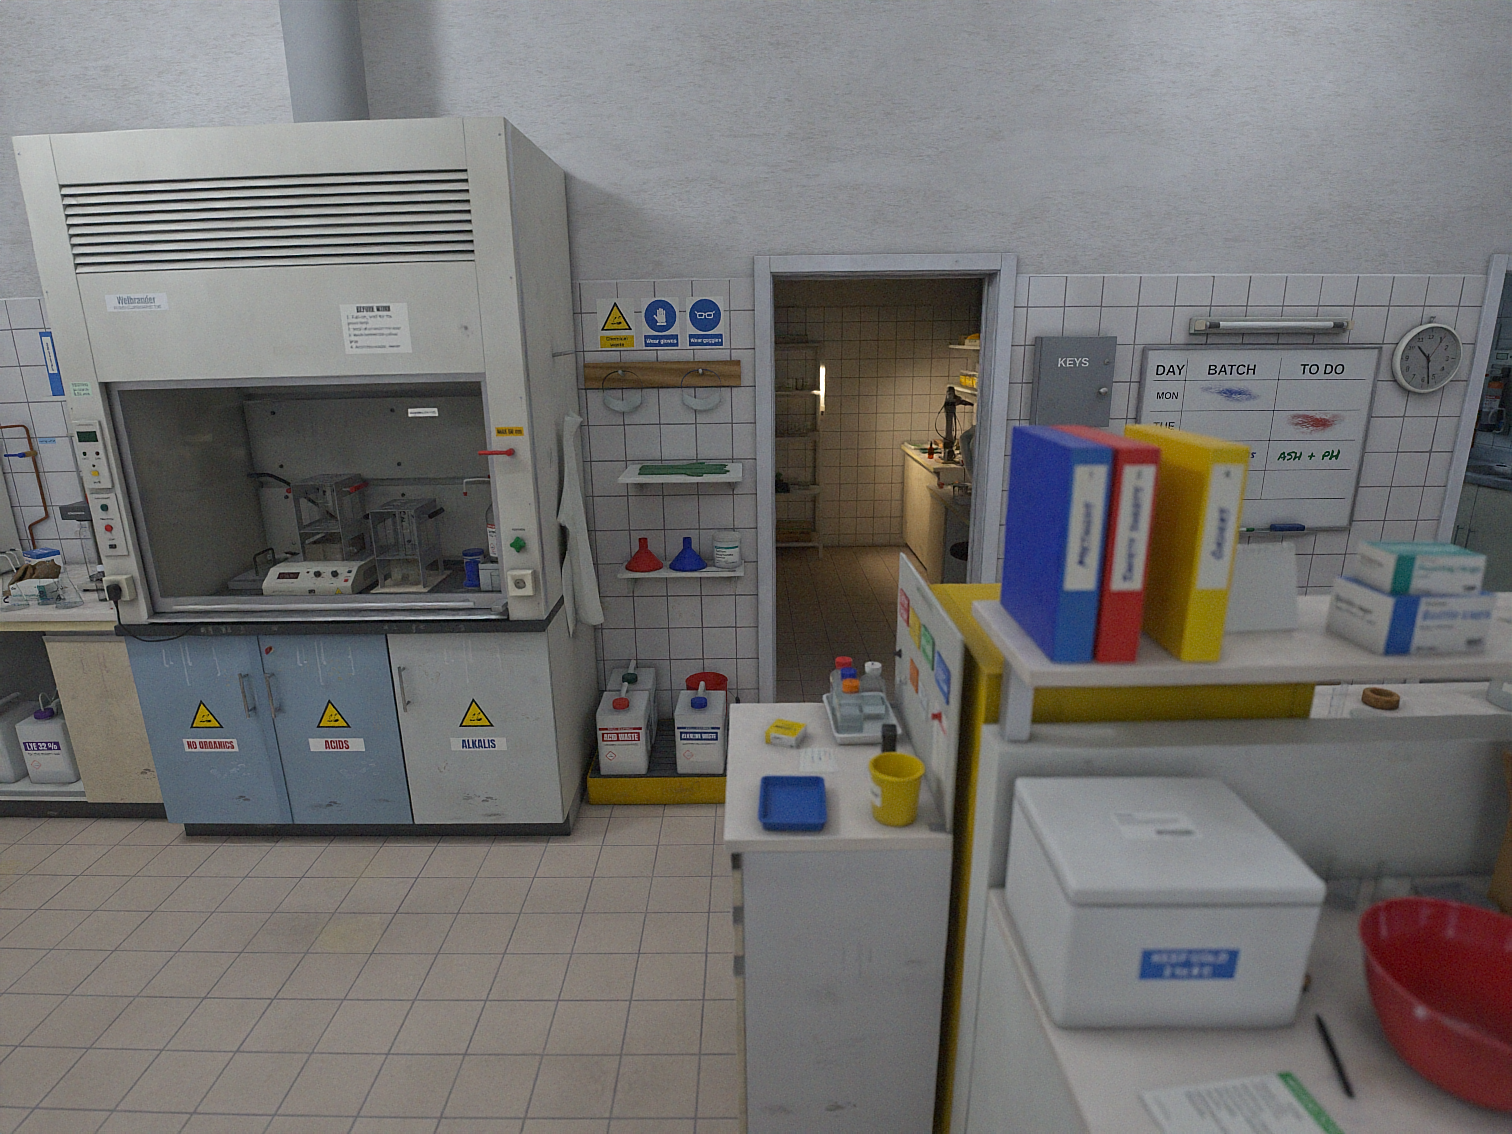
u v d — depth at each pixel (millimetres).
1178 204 3185
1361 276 3246
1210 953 1064
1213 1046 1071
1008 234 3219
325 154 2384
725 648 3689
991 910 1376
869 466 7080
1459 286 3253
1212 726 1399
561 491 3053
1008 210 3195
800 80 3073
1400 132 3106
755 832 1571
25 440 3441
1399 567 1179
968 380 6444
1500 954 1076
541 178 2794
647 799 3301
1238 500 1122
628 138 3129
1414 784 1351
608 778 3280
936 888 1580
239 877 2873
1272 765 1341
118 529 2686
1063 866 1090
